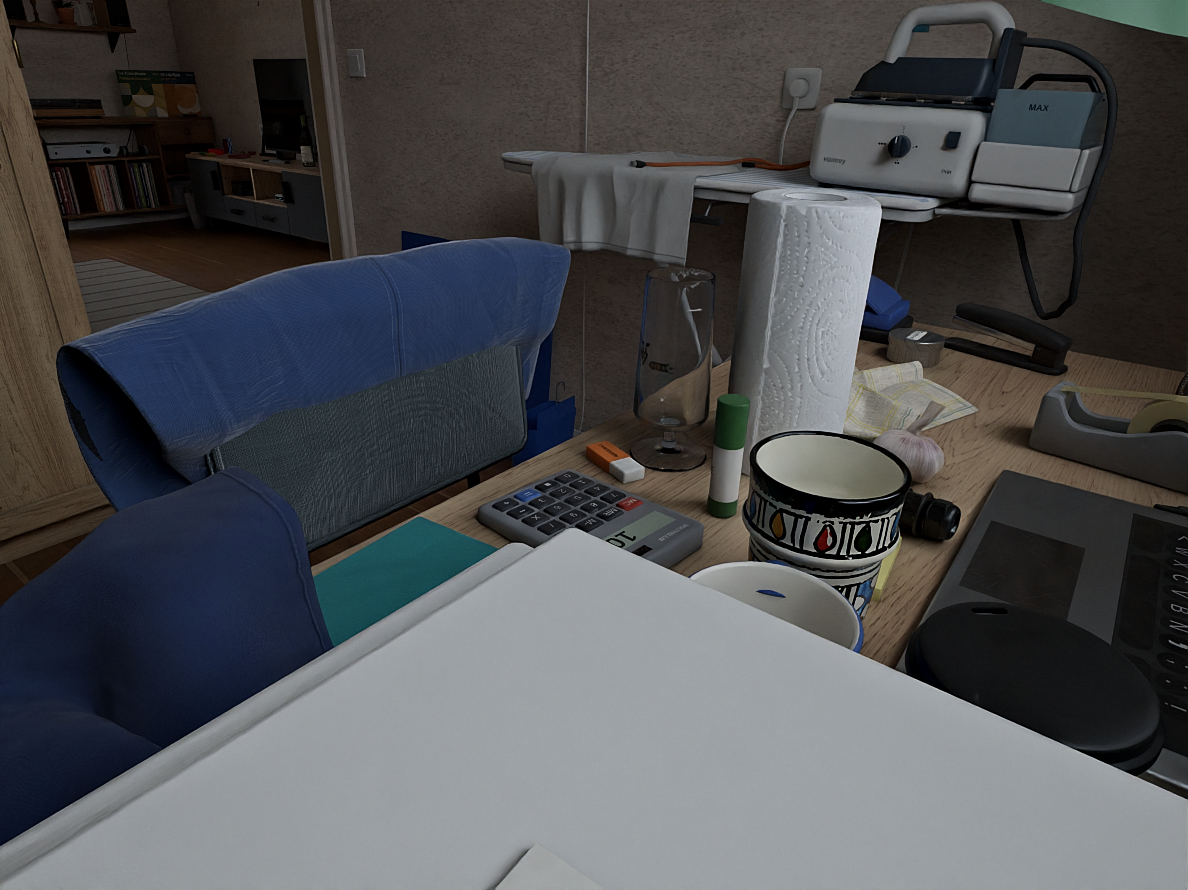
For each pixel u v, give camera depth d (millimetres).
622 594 219
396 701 180
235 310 624
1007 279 1488
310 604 372
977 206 1163
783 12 1588
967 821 153
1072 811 156
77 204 5331
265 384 653
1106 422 704
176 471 679
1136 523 572
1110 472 674
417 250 782
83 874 139
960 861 145
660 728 174
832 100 1584
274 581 350
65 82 5397
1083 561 524
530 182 2165
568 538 246
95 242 5259
